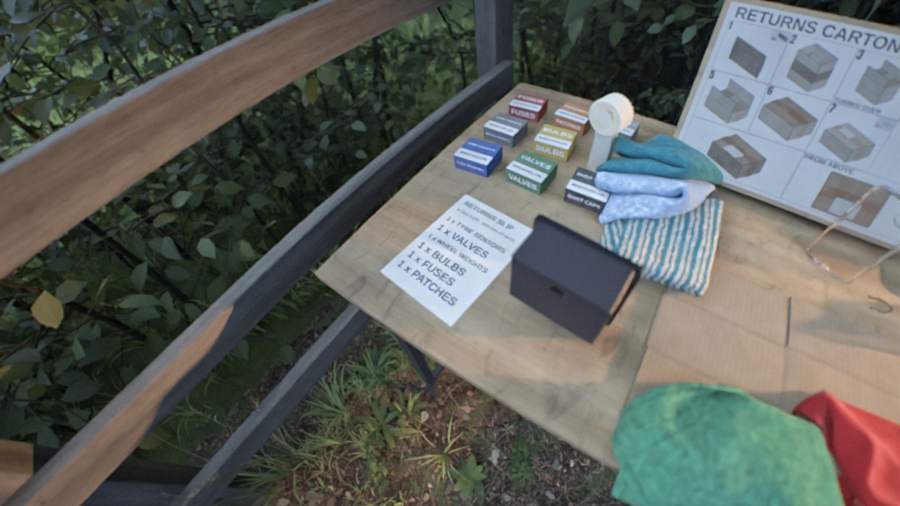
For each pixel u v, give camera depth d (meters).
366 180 0.738
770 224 0.513
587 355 0.414
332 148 1.095
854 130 0.435
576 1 0.826
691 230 0.448
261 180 1.191
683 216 0.463
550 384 0.396
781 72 0.470
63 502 0.403
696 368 0.378
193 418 1.033
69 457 0.400
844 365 0.351
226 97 0.420
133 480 0.535
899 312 0.388
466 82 2.003
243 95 0.439
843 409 0.299
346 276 0.524
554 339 0.432
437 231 0.565
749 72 0.495
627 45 1.689
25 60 1.049
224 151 1.136
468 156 0.633
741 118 0.519
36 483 0.377
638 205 0.477
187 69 0.365
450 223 0.574
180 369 0.512
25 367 0.595
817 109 0.455
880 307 0.397
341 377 1.112
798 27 0.441
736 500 0.267
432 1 0.658
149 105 0.347
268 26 0.433
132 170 0.358
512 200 0.596
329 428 1.036
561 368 0.407
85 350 0.778
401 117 1.275
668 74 1.607
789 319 0.401
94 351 0.787
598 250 0.355
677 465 0.294
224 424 0.745
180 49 1.298
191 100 0.384
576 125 0.693
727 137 0.539
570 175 0.625
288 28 0.448
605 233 0.502
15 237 0.283
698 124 0.559
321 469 0.960
